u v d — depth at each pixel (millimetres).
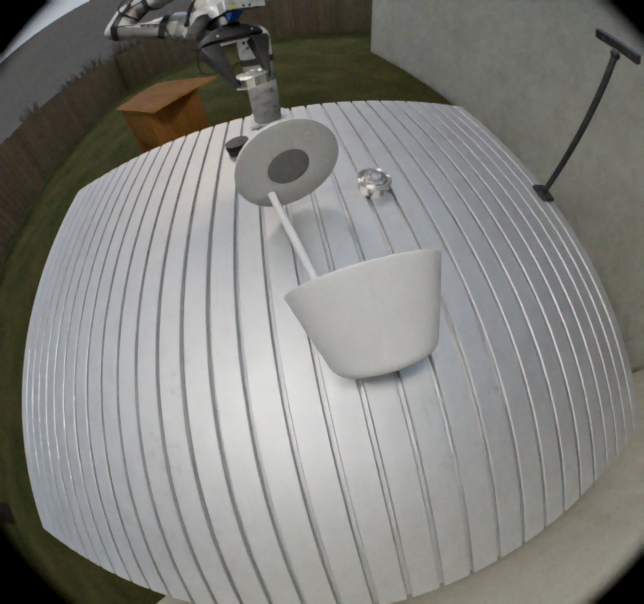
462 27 1368
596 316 370
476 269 428
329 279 228
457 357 361
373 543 239
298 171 415
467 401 330
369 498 276
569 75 707
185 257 463
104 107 4010
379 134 628
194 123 1158
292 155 375
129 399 333
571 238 469
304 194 477
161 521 237
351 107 719
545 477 248
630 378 287
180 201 534
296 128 329
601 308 377
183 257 457
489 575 250
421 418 324
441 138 632
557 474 244
